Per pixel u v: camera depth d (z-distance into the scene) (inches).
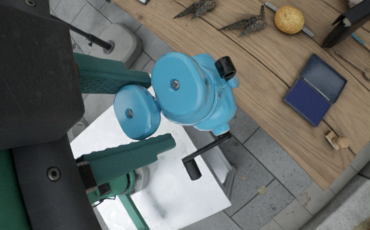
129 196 25.87
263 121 16.60
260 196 42.57
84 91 4.07
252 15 17.41
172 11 20.24
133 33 55.32
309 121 14.86
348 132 13.91
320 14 15.15
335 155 14.20
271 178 42.13
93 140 32.08
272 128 16.31
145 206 28.10
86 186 2.51
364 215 30.57
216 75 5.67
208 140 41.66
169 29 20.17
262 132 43.65
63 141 2.10
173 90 4.02
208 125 6.47
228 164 40.36
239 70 17.56
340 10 14.47
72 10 69.63
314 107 14.76
